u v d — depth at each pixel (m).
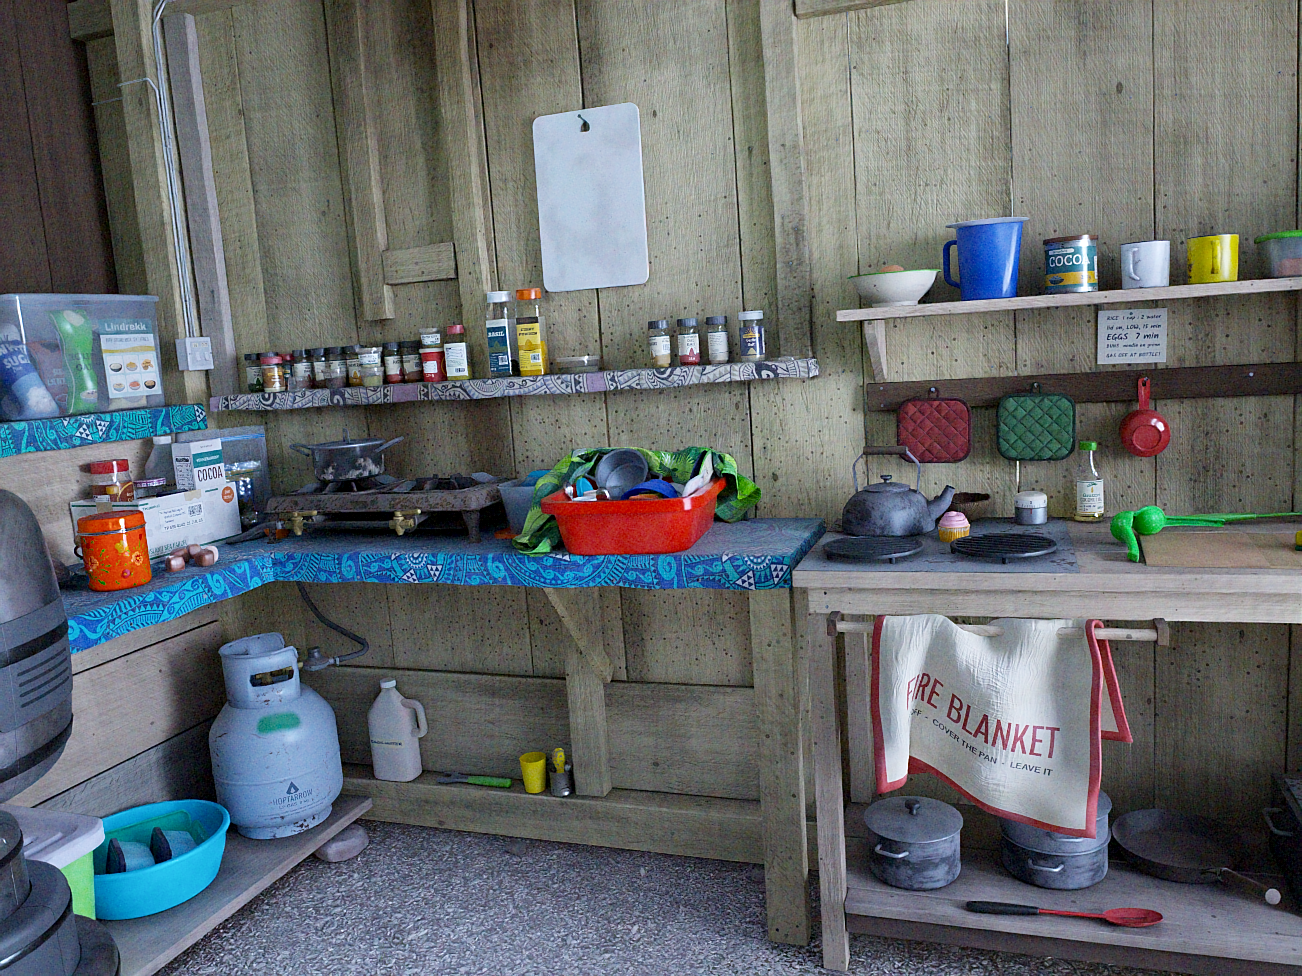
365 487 2.543
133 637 2.573
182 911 2.229
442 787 2.688
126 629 1.979
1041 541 1.840
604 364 2.454
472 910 2.302
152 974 2.043
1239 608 1.623
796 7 2.129
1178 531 1.930
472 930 2.221
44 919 1.259
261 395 2.670
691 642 2.492
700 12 2.245
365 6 2.508
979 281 1.982
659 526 2.032
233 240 2.763
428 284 2.580
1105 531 1.977
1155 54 1.962
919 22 2.096
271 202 2.702
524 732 2.668
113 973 1.336
